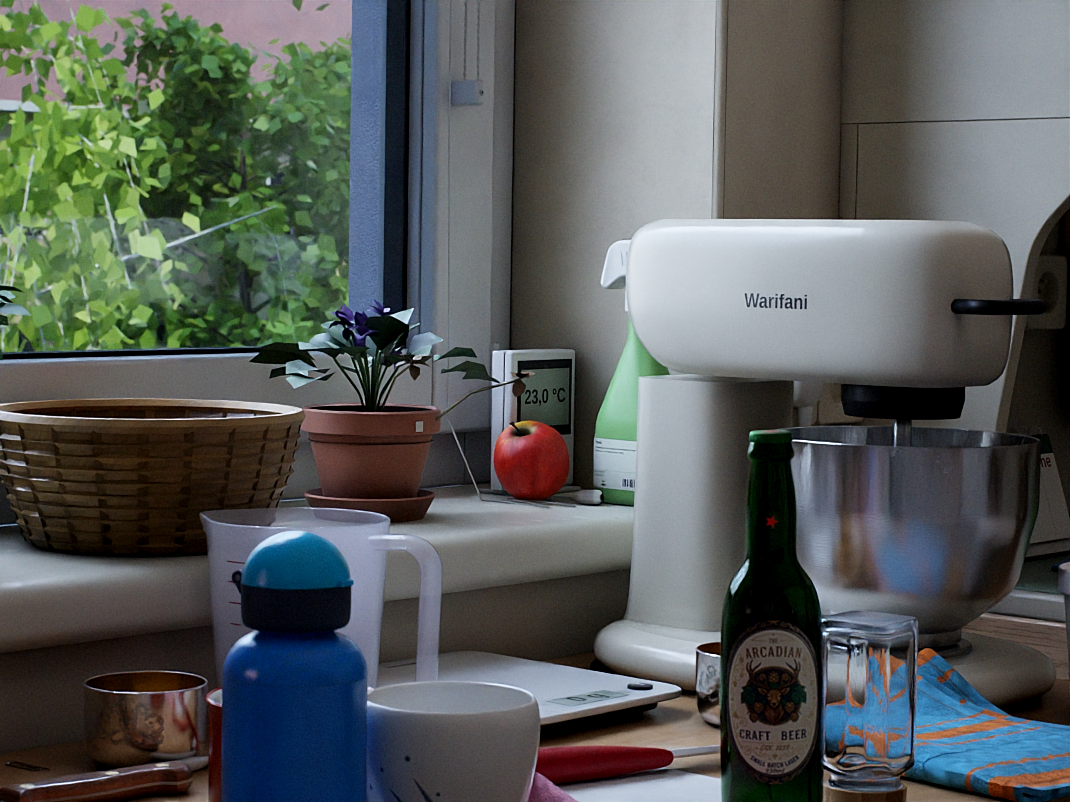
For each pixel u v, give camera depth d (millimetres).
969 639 1795
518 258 2180
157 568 1574
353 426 1830
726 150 2026
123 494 1601
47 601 1498
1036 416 2390
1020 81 2021
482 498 2041
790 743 1301
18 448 1623
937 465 1651
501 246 2173
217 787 1240
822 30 2118
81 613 1518
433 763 1094
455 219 2093
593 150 2114
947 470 1652
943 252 1669
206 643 1633
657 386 1839
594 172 2114
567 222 2138
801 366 1736
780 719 1299
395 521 1851
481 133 2111
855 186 2138
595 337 2120
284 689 1056
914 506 1652
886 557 1664
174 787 1397
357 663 1076
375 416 1829
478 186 2112
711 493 1811
